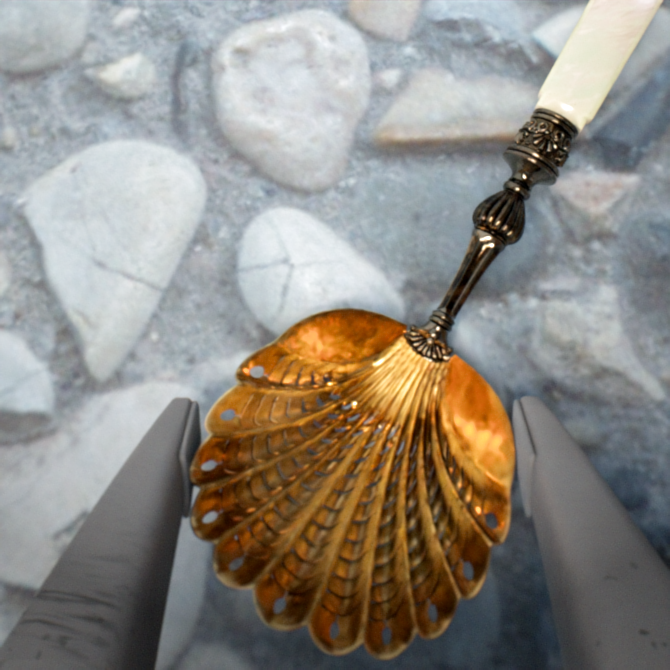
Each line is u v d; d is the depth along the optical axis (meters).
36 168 0.231
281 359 0.203
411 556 0.192
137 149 0.233
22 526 0.203
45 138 0.234
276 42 0.244
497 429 0.200
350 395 0.211
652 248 0.226
